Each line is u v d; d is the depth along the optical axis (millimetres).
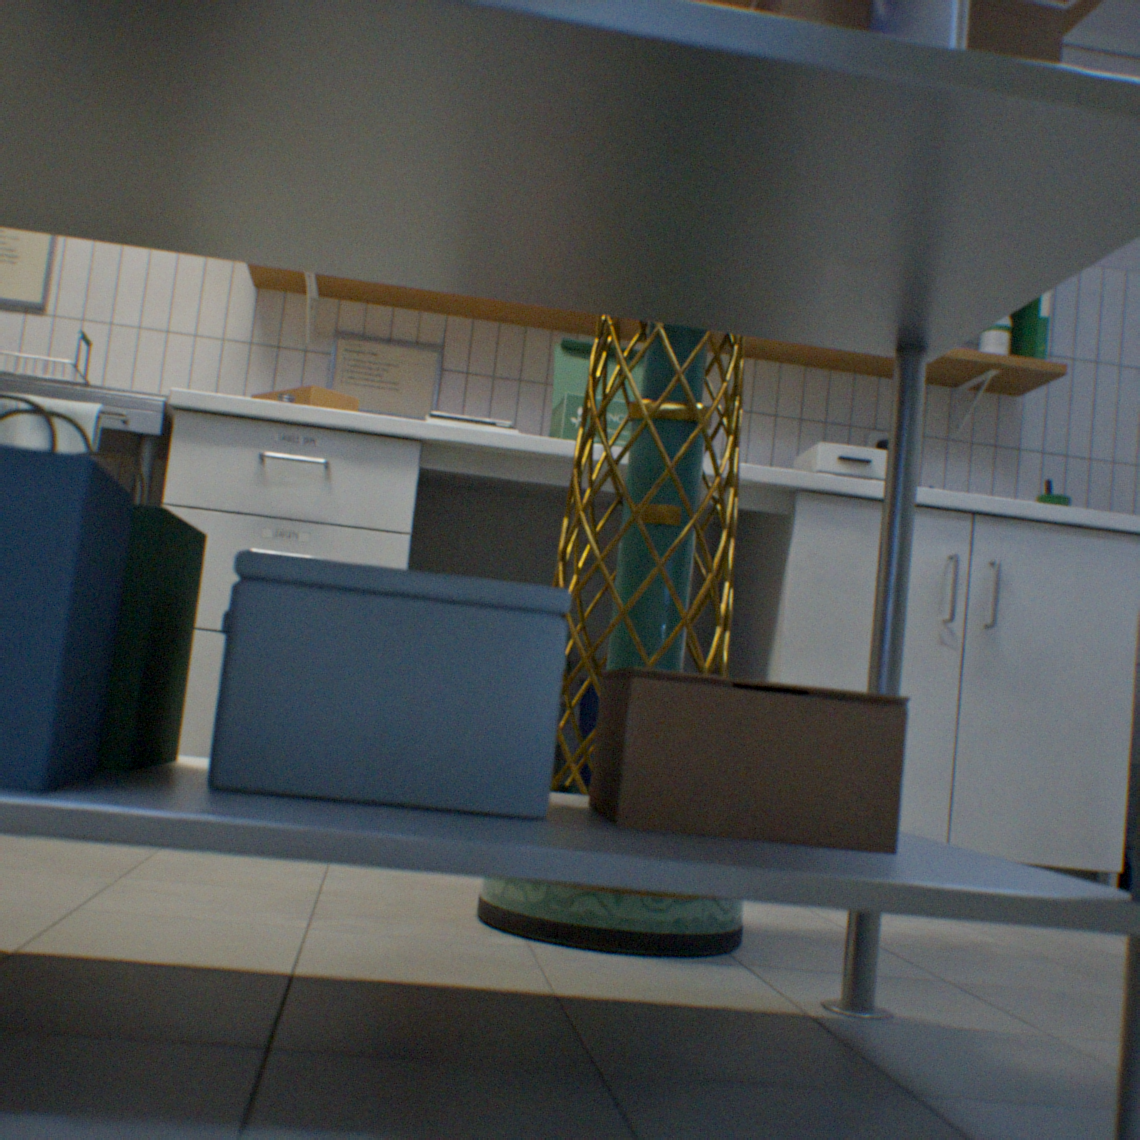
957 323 1559
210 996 1337
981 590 2861
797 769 1213
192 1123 957
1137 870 1024
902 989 1781
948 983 1865
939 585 2848
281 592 1153
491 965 1647
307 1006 1339
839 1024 1521
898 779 1222
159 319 3281
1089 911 1001
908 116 1060
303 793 1143
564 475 2797
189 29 1043
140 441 2675
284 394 2842
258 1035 1211
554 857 950
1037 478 3563
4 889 1812
